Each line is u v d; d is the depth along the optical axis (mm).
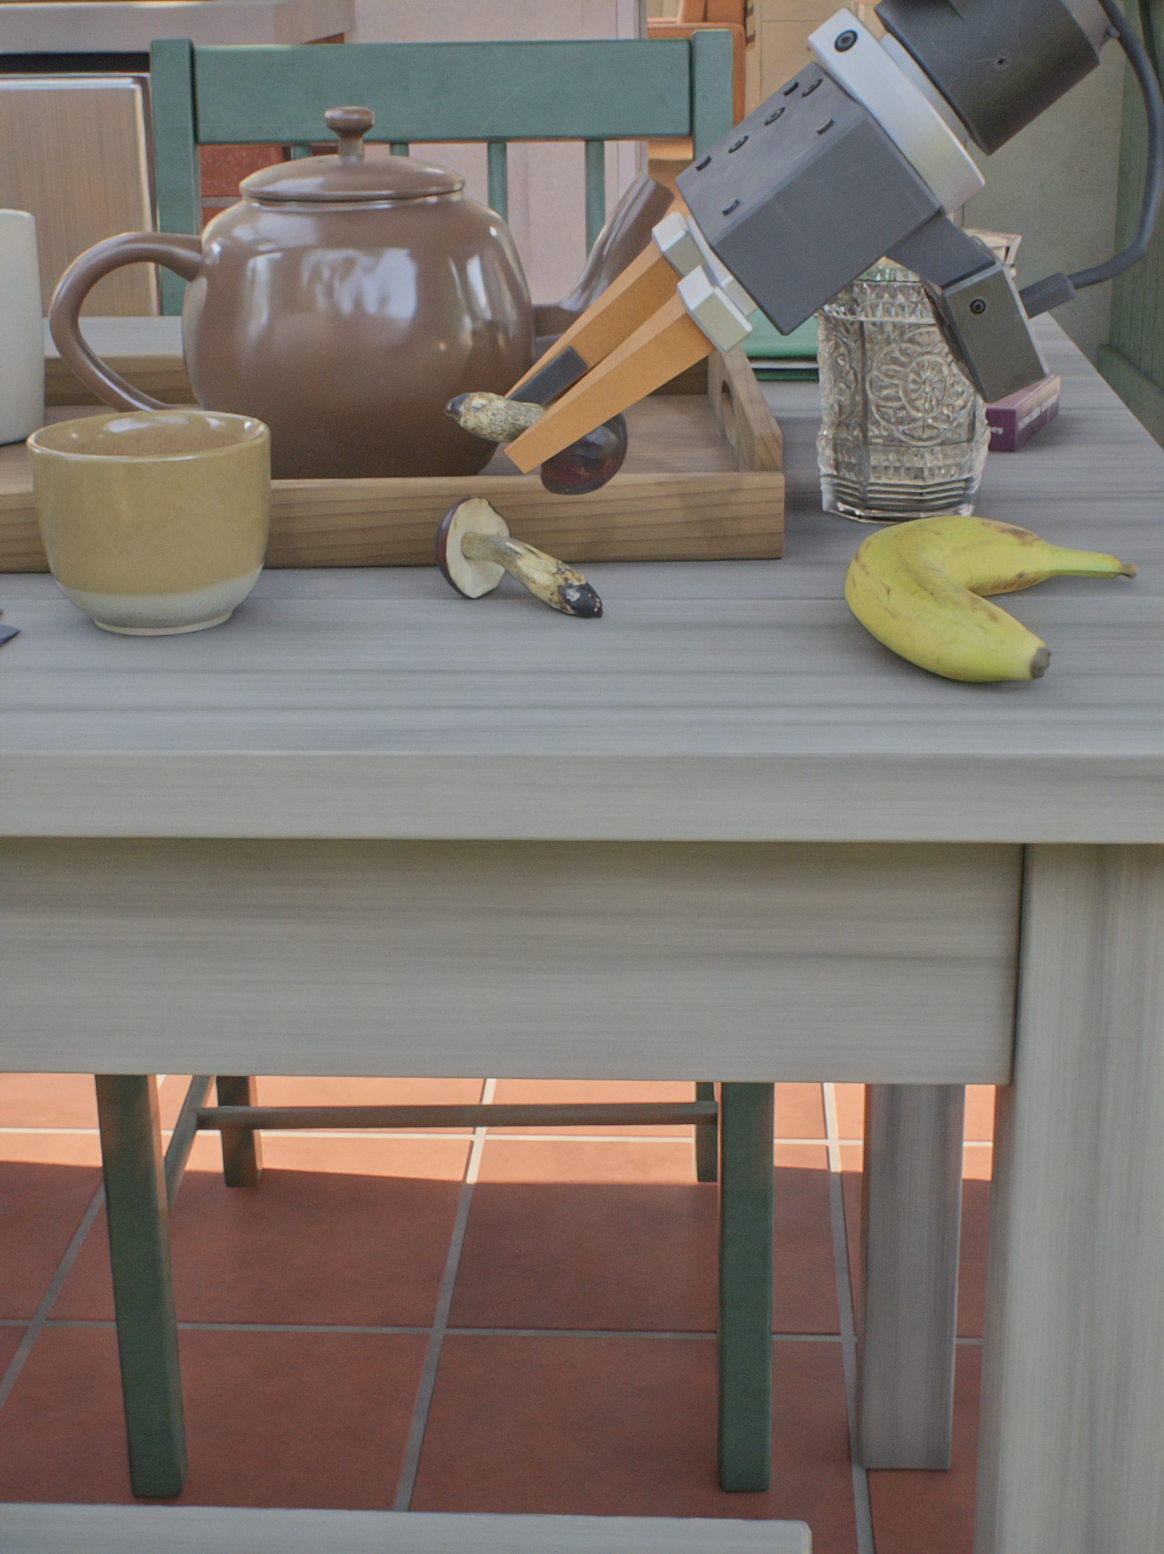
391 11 3186
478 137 1716
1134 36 771
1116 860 719
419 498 866
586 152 1722
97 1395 1689
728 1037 754
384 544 871
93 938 756
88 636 794
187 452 761
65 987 763
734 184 751
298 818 687
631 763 676
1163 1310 768
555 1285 1816
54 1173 1993
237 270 899
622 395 751
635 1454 1613
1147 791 669
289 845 742
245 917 751
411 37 3195
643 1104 1708
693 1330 1756
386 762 680
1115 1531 797
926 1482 1579
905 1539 1524
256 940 753
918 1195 1522
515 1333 1758
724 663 753
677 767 675
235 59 1707
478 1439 1632
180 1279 1833
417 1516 847
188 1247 1877
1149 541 893
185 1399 1683
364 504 866
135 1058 769
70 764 686
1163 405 3805
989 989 744
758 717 701
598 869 738
